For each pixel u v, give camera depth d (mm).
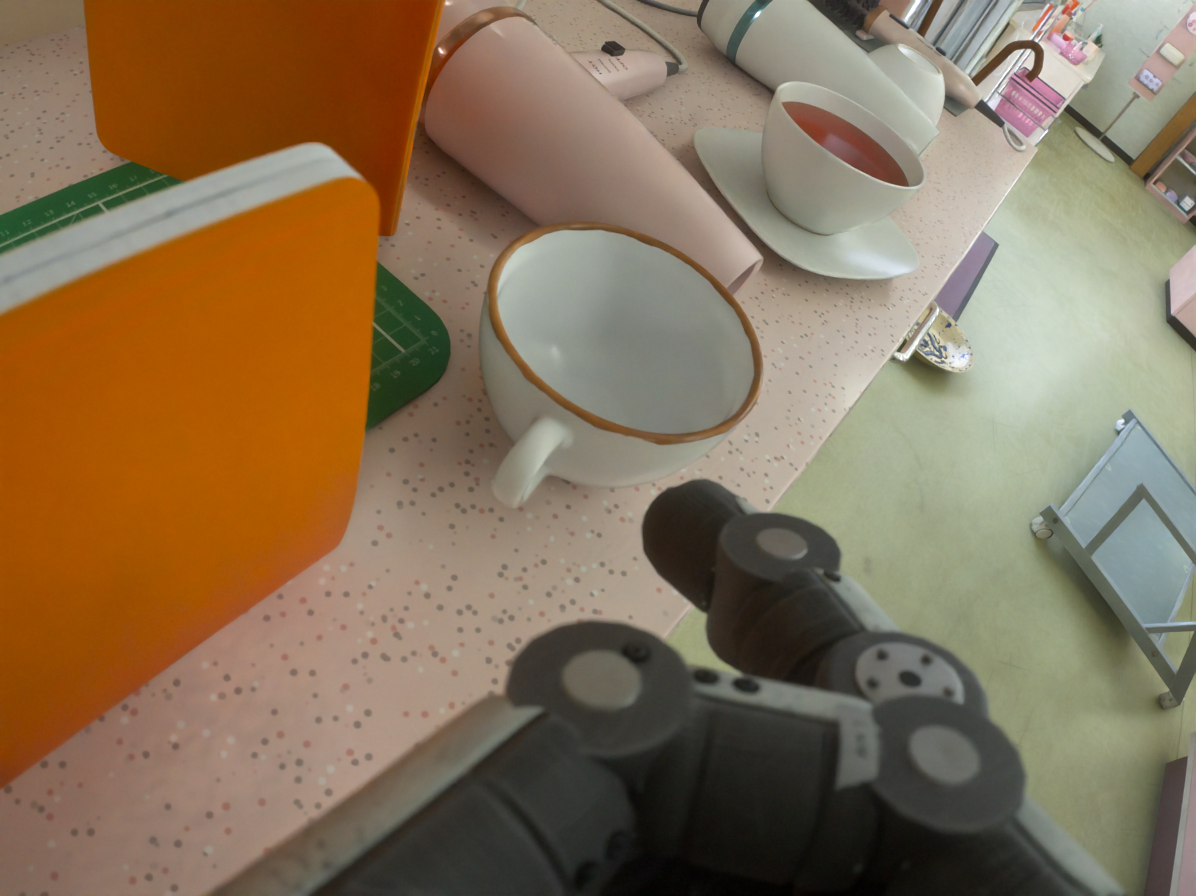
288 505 157
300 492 158
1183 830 1203
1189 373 2815
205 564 145
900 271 419
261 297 109
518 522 251
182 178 285
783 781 76
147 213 89
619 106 310
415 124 265
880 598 1414
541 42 308
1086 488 1922
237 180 99
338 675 201
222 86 248
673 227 295
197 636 172
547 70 301
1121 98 4692
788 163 383
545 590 239
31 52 309
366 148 268
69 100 297
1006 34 3211
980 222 556
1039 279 2660
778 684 90
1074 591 1641
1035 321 2415
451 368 280
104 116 267
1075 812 1259
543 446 203
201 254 94
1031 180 3424
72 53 318
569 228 257
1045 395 2132
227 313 105
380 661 208
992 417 1939
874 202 377
